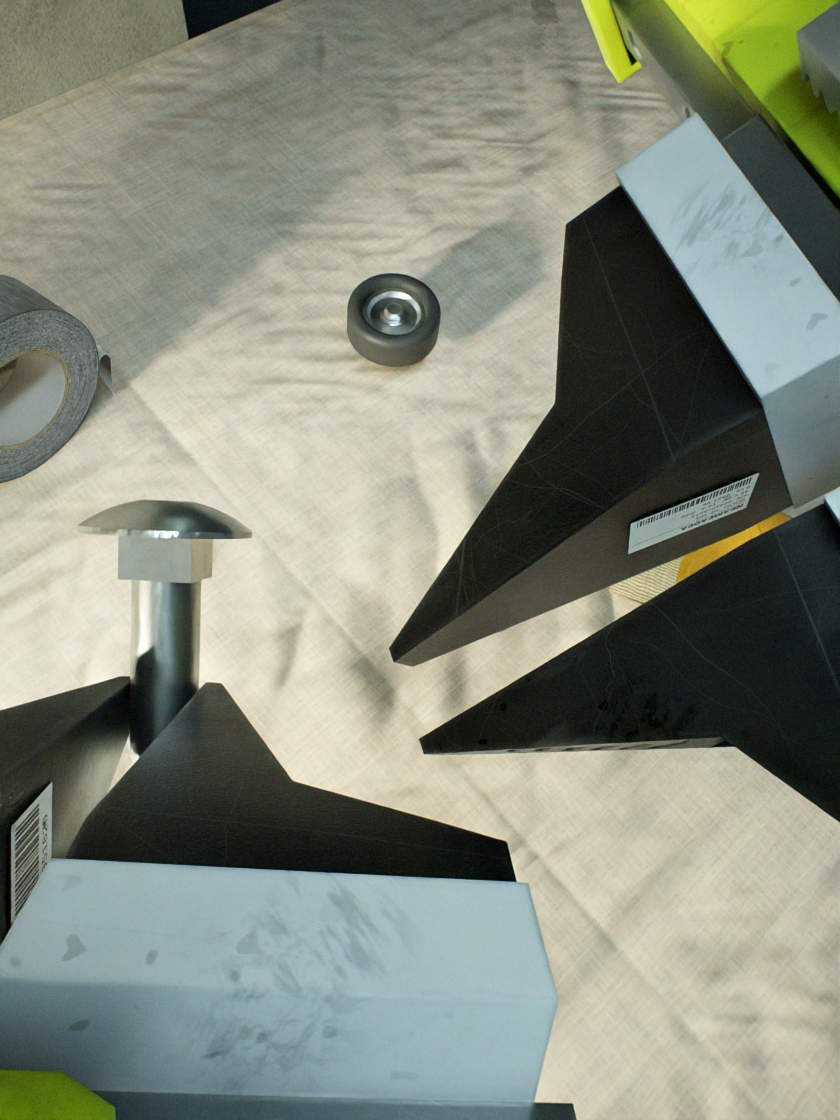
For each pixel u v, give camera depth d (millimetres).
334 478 488
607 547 104
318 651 444
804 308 81
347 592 459
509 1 691
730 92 108
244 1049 52
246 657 439
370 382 518
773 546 80
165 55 621
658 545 109
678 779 435
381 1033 52
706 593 84
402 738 429
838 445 99
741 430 86
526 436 514
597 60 671
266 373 513
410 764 424
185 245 548
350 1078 53
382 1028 52
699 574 84
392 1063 53
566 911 403
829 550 77
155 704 112
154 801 72
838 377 83
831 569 76
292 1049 52
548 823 419
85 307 520
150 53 811
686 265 89
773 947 406
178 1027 51
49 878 57
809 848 428
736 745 80
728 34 105
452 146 612
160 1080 52
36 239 538
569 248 100
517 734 100
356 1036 52
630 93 658
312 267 551
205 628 443
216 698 111
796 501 112
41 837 84
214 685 119
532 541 101
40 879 56
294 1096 54
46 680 423
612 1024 385
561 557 102
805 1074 384
